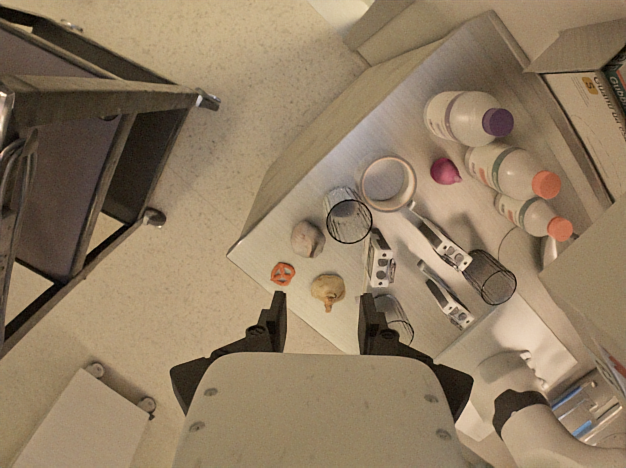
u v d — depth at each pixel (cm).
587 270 10.2
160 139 121.8
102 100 58.5
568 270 10.8
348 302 67.6
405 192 57.5
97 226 152.3
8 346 63.5
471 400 74.7
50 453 123.9
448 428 11.5
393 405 12.3
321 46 130.2
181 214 152.4
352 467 9.7
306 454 10.1
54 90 43.7
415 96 54.5
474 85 54.0
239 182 148.6
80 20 120.2
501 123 38.7
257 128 140.8
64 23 120.0
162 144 122.4
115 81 67.7
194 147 142.2
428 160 58.4
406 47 84.0
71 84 49.8
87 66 69.1
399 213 61.6
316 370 14.4
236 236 157.2
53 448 126.4
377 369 14.5
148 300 167.2
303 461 9.9
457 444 10.9
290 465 9.7
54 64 68.8
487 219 62.7
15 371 182.3
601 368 12.8
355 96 89.0
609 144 32.6
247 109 137.9
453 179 54.3
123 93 65.1
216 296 167.7
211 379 13.8
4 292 52.3
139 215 130.9
